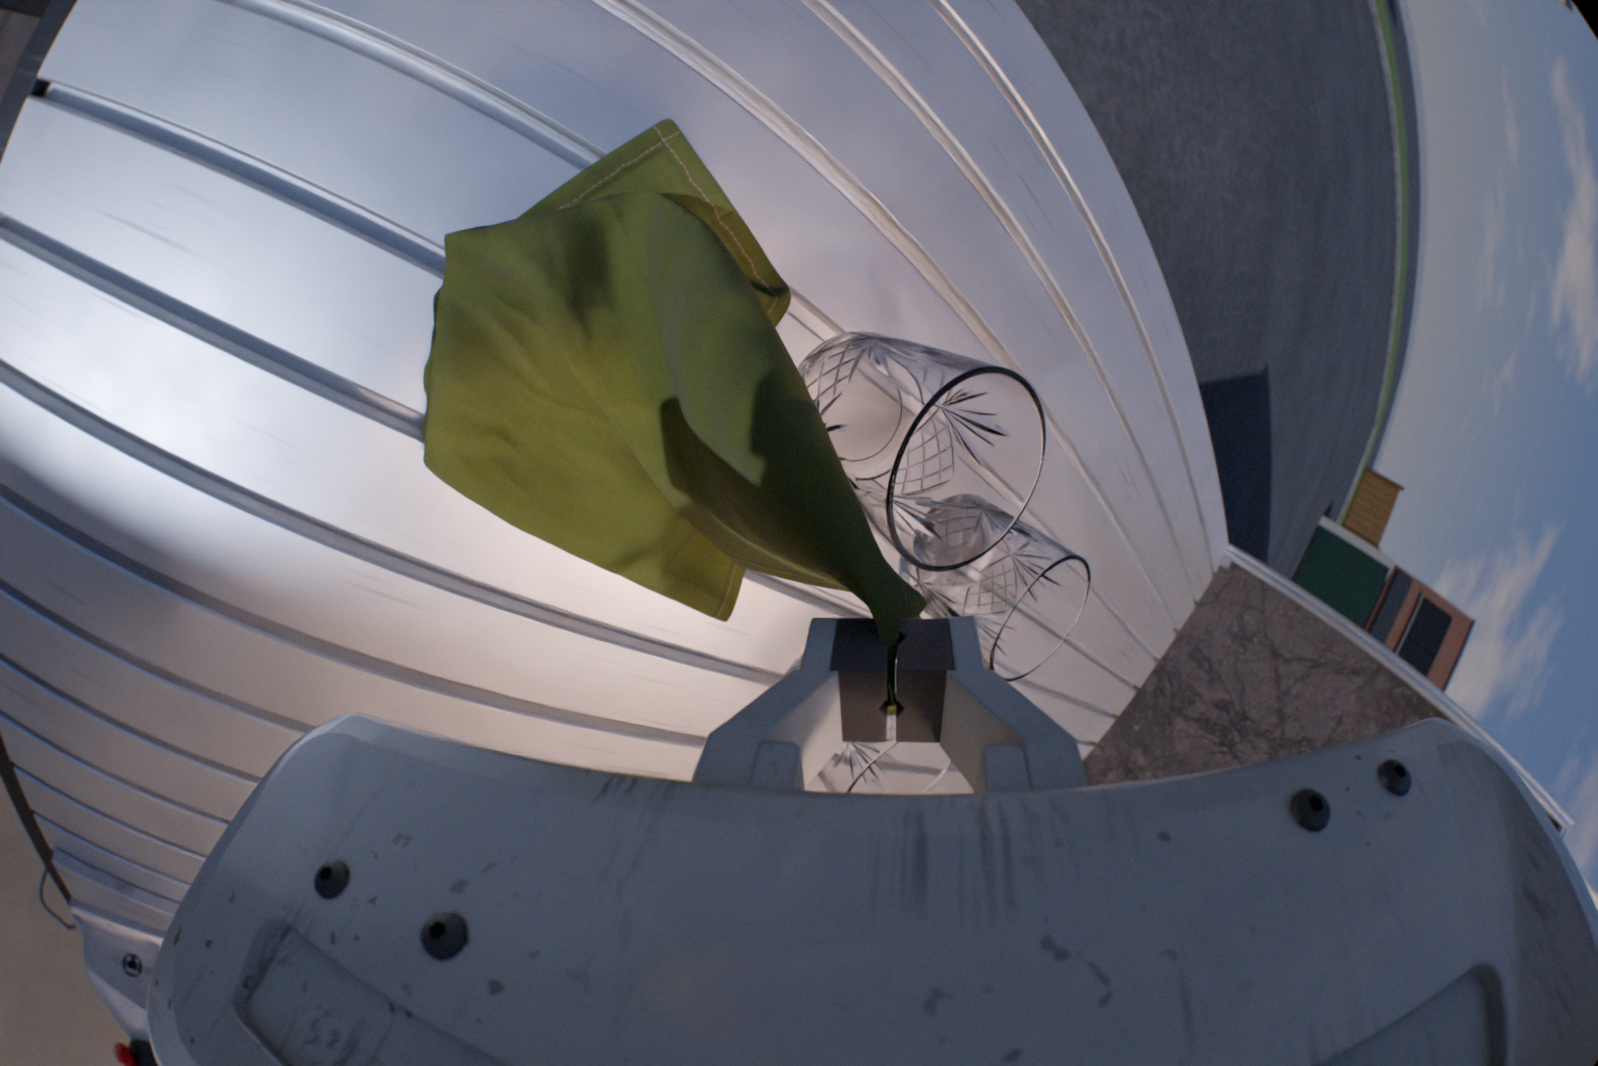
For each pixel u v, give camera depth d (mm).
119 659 125
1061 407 339
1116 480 420
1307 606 588
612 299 177
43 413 67
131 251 75
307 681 192
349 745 64
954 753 87
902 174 212
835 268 223
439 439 167
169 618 139
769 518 118
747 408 114
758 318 131
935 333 264
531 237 143
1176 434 458
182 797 165
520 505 199
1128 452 410
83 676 110
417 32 101
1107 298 311
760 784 66
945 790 557
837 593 321
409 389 168
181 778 162
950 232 238
